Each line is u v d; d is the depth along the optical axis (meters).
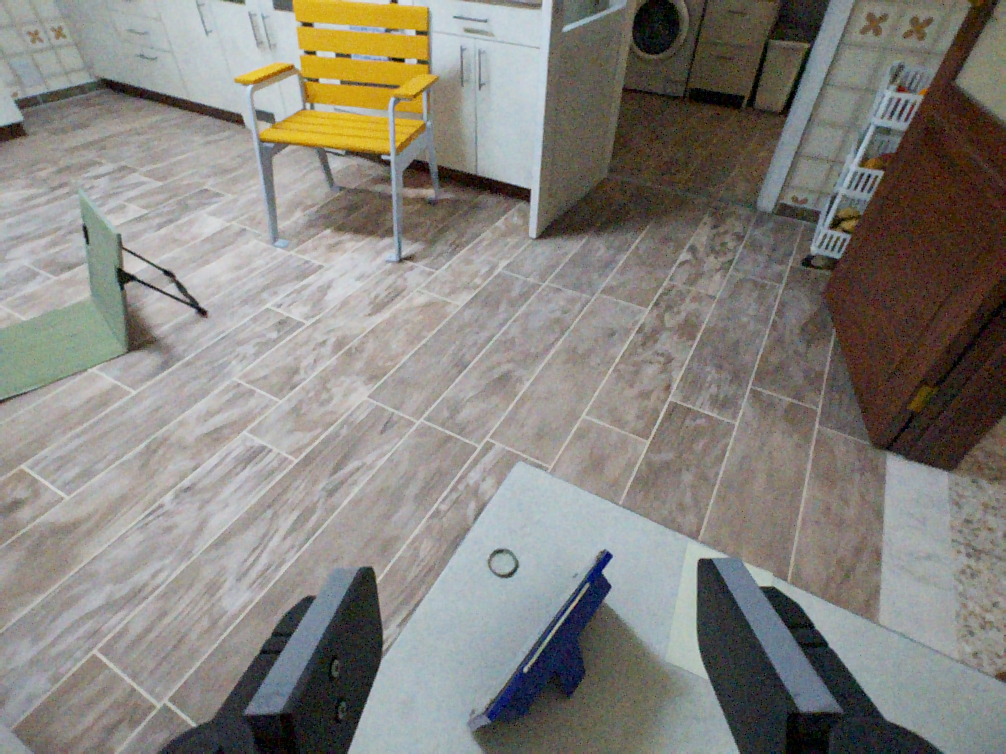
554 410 1.750
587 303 2.186
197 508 1.466
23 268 2.301
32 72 3.664
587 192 2.908
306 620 0.091
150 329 2.020
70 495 1.492
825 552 1.401
